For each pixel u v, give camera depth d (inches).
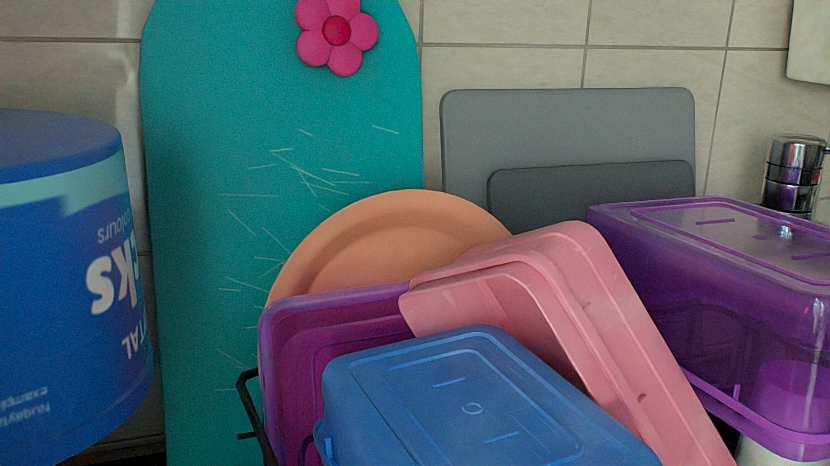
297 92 22.29
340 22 21.56
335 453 15.60
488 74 25.62
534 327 18.95
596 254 15.39
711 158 30.17
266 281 22.61
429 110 25.20
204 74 21.29
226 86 21.54
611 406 14.80
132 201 22.58
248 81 21.75
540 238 15.92
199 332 22.07
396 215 20.78
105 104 21.56
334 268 20.73
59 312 12.51
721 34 28.65
